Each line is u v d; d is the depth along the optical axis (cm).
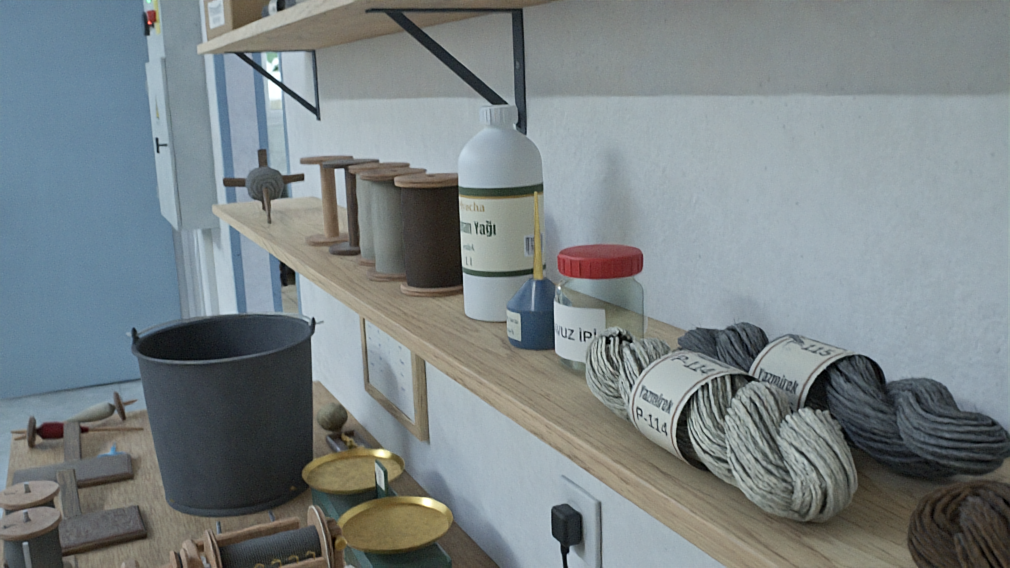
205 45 173.2
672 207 82.5
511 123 85.9
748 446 45.8
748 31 70.7
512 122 85.9
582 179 96.1
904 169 59.0
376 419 176.8
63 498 148.9
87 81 453.5
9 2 433.8
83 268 467.3
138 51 460.6
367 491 134.9
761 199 71.7
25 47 439.9
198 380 140.6
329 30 128.1
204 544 101.0
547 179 103.0
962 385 56.9
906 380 51.0
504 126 85.9
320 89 184.8
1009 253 52.9
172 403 142.6
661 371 54.1
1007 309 53.5
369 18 109.5
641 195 86.7
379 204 106.9
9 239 451.2
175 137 317.6
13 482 160.0
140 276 479.3
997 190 53.2
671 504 49.0
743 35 71.3
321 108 185.8
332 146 181.7
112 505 152.4
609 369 60.1
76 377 474.7
